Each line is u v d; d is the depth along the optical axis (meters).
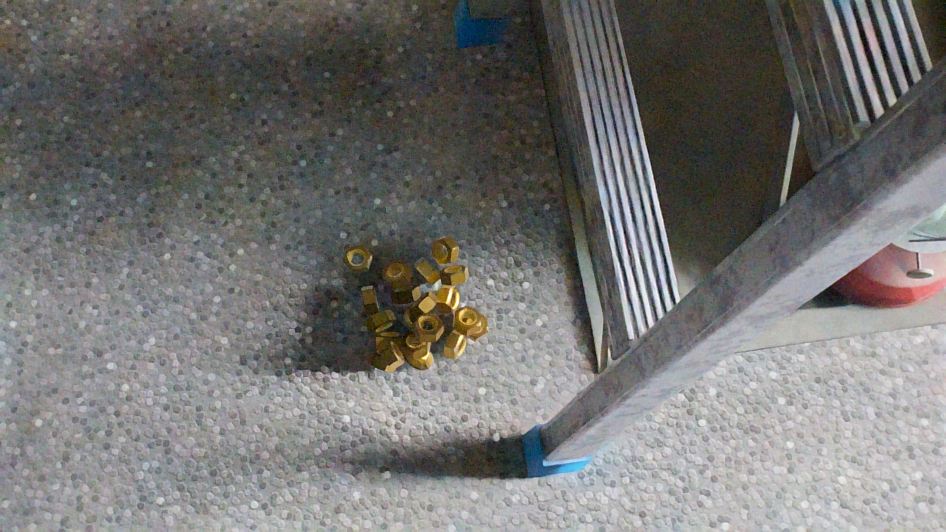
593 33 0.606
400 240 0.818
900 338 0.788
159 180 0.837
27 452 0.766
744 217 0.817
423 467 0.759
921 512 0.745
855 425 0.766
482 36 0.859
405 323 0.785
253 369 0.785
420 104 0.858
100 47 0.878
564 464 0.718
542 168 0.837
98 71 0.871
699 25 0.875
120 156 0.845
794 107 0.394
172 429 0.770
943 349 0.785
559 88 0.615
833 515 0.745
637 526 0.744
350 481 0.757
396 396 0.777
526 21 0.883
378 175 0.837
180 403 0.777
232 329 0.795
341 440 0.766
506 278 0.807
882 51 0.344
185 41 0.879
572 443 0.656
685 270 0.803
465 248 0.815
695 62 0.863
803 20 0.355
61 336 0.795
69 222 0.826
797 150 0.836
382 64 0.870
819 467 0.757
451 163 0.840
